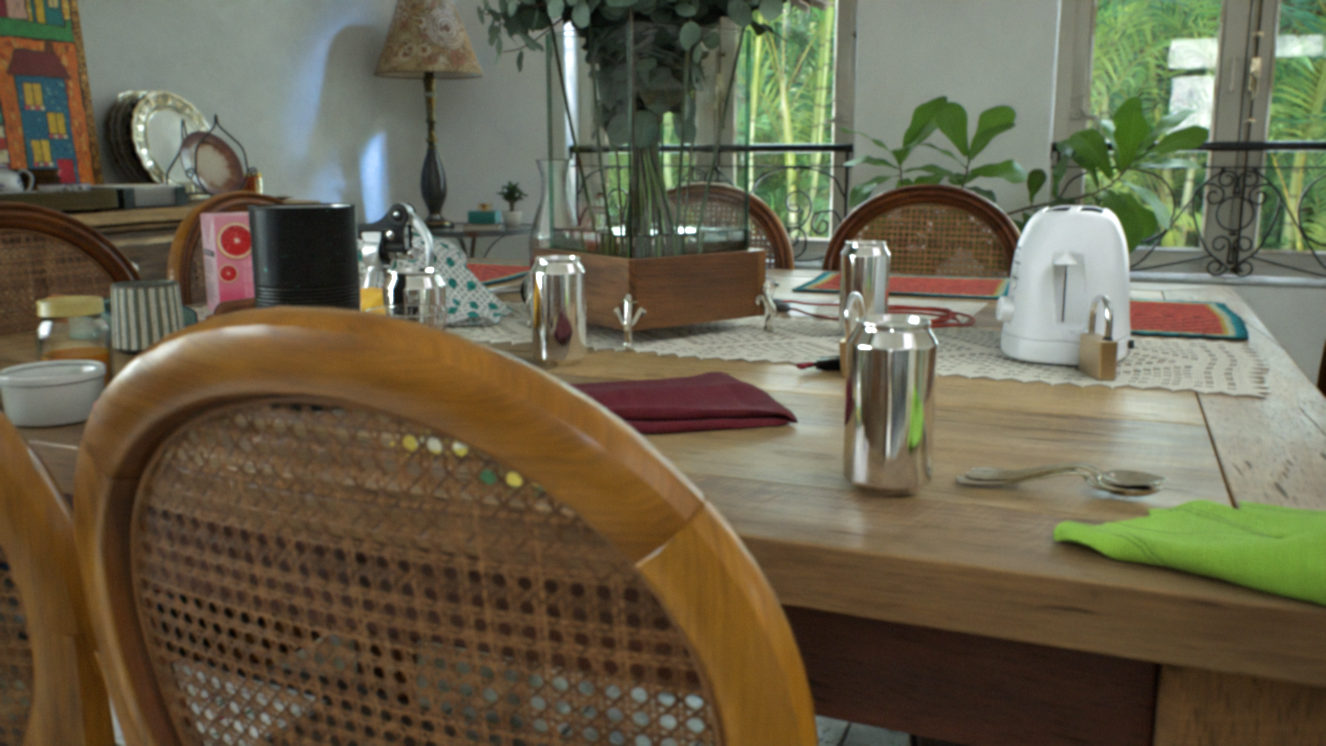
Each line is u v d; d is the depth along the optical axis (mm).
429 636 526
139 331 1370
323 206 1112
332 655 556
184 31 3499
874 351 784
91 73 3193
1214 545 646
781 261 2452
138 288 1363
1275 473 864
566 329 1291
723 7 1428
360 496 515
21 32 2886
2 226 1631
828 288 2011
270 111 3879
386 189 4530
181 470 570
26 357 1376
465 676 524
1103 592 648
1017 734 744
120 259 1792
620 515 453
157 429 555
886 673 772
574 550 482
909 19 3964
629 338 1395
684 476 466
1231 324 1602
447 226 4376
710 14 1449
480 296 1702
